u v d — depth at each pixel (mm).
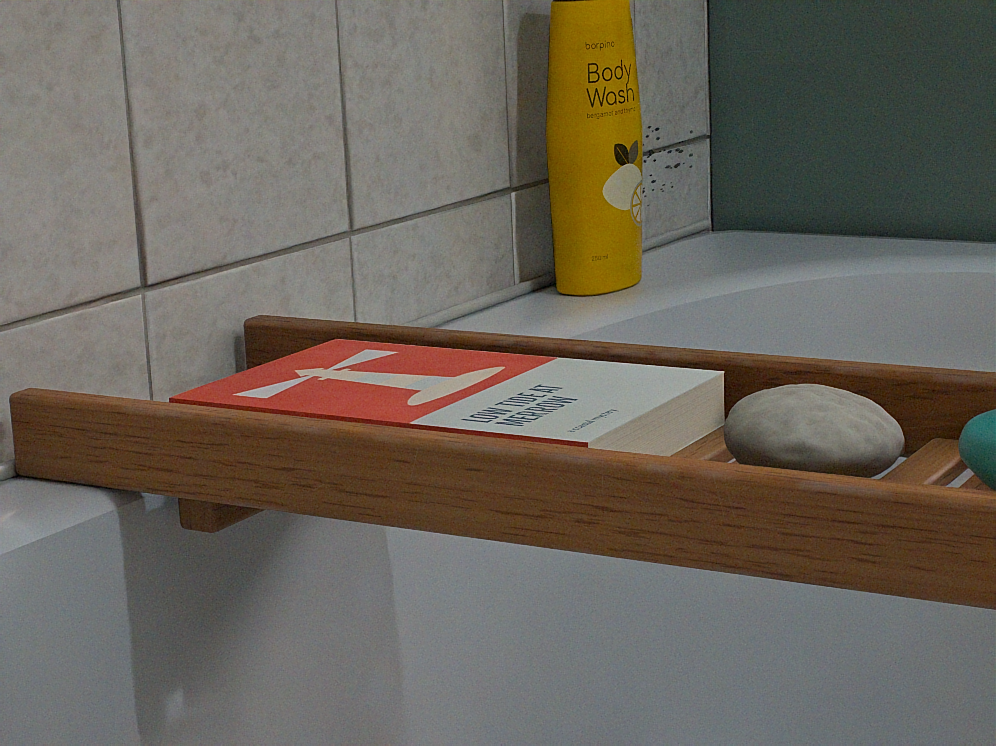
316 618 881
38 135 806
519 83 1118
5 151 792
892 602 1199
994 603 603
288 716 868
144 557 785
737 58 1306
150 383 879
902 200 1269
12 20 789
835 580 628
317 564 879
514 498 682
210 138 897
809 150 1294
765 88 1301
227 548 828
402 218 1035
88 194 833
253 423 733
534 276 1149
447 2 1050
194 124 887
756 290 1149
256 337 915
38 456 790
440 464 694
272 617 855
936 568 610
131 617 780
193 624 812
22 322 810
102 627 767
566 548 676
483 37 1083
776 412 684
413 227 1040
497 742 1007
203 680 818
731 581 1157
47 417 783
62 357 828
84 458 778
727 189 1330
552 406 744
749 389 796
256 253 931
